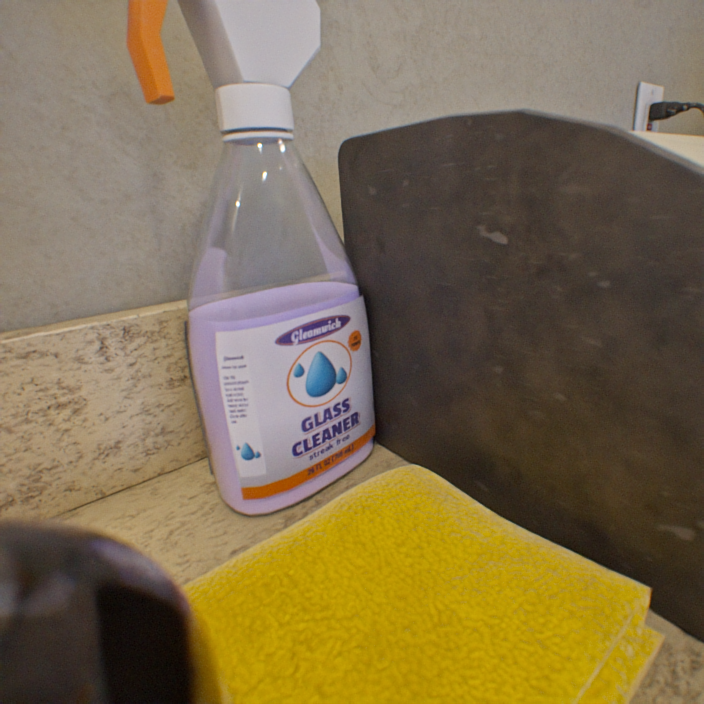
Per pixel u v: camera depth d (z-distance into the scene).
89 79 0.227
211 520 0.231
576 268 0.157
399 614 0.148
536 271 0.170
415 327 0.234
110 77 0.232
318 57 0.299
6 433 0.219
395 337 0.249
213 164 0.273
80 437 0.239
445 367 0.223
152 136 0.249
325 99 0.309
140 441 0.259
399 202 0.220
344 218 0.259
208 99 0.263
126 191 0.247
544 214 0.162
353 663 0.133
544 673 0.127
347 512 0.189
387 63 0.333
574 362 0.167
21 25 0.208
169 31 0.244
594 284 0.154
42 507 0.235
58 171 0.227
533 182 0.162
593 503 0.175
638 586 0.157
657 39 0.578
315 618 0.147
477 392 0.210
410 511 0.189
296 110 0.298
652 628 0.156
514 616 0.144
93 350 0.234
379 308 0.254
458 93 0.384
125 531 0.226
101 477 0.250
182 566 0.202
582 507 0.180
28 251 0.227
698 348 0.133
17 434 0.222
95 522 0.234
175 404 0.267
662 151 0.130
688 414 0.140
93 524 0.233
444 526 0.183
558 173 0.154
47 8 0.212
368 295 0.259
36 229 0.227
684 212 0.128
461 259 0.198
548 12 0.434
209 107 0.264
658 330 0.141
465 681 0.126
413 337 0.237
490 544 0.175
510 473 0.206
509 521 0.197
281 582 0.159
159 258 0.265
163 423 0.265
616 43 0.521
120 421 0.250
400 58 0.340
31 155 0.219
